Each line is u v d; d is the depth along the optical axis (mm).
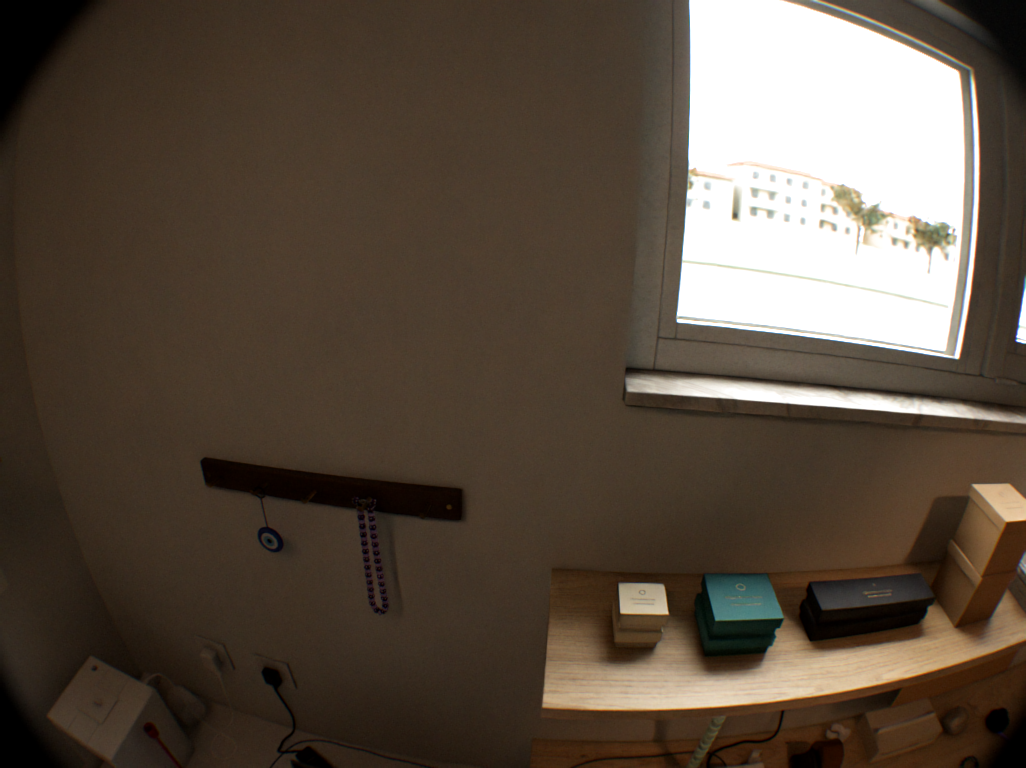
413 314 661
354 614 857
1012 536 506
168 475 794
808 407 638
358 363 690
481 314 654
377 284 650
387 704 950
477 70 546
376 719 978
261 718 1042
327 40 535
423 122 574
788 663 576
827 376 705
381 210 616
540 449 712
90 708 683
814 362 700
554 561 776
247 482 755
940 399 685
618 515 740
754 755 839
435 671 893
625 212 596
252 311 674
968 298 633
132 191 617
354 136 583
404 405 706
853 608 585
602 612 688
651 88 590
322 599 852
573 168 583
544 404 689
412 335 670
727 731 922
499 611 822
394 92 561
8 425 694
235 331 687
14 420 713
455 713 939
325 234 631
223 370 710
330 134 583
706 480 710
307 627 885
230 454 762
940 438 656
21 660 627
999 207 564
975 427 621
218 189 614
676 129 608
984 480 674
